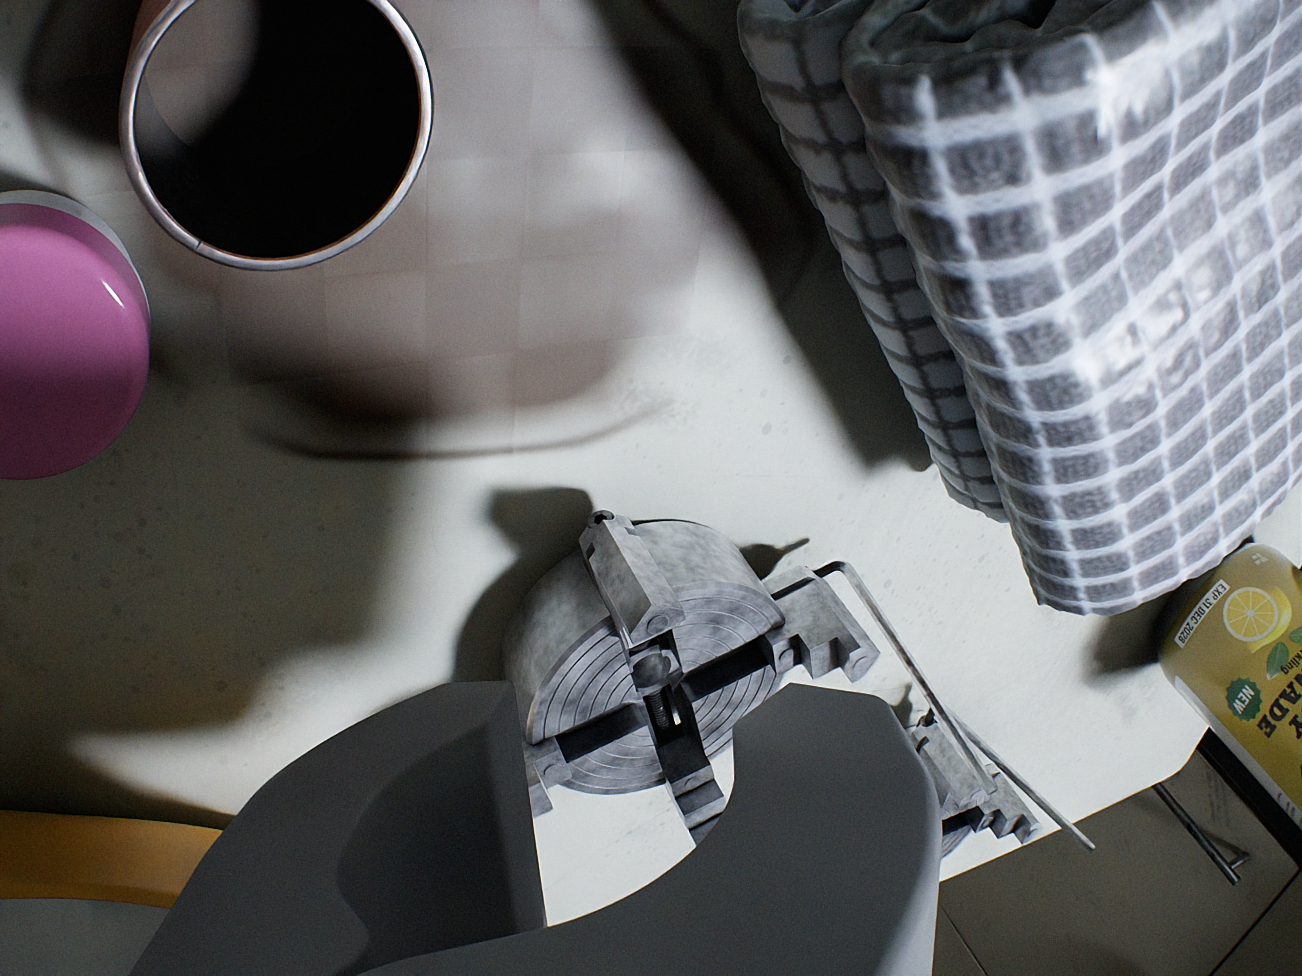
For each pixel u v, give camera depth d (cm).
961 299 14.6
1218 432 18.1
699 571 21.9
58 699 19.1
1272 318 16.8
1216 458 18.8
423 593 21.6
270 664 20.9
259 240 12.9
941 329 16.1
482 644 23.1
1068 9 11.8
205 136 14.4
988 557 29.5
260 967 8.9
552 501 21.6
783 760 12.6
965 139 12.4
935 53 12.6
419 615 21.9
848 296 21.7
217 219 12.9
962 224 13.5
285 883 10.1
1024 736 37.7
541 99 16.4
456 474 20.2
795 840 10.6
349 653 21.7
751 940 9.1
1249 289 16.1
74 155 13.7
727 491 23.5
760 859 10.3
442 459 19.8
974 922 148.2
